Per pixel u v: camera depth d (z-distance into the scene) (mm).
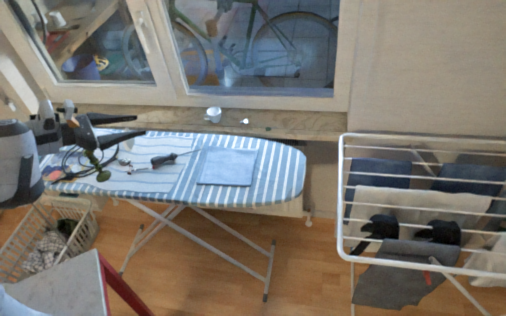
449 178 1228
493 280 1123
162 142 1487
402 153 1476
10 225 2382
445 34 1077
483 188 1226
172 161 1399
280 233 2104
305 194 2028
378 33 1117
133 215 2324
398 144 1444
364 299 1328
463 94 1216
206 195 1259
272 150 1380
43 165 1472
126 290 1271
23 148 691
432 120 1322
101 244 2191
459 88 1202
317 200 2048
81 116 889
